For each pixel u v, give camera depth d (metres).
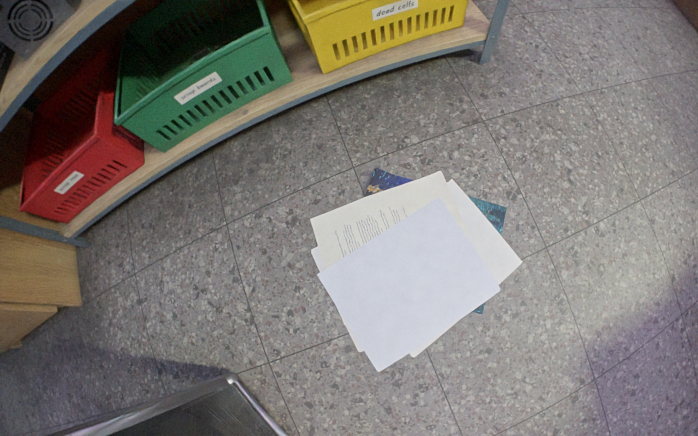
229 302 0.571
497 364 0.548
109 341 0.554
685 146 0.625
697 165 0.616
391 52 0.549
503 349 0.553
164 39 0.562
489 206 0.597
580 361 0.545
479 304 0.565
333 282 0.573
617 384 0.533
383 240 0.586
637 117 0.637
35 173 0.407
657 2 0.736
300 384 0.545
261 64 0.462
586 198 0.600
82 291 0.575
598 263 0.577
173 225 0.600
